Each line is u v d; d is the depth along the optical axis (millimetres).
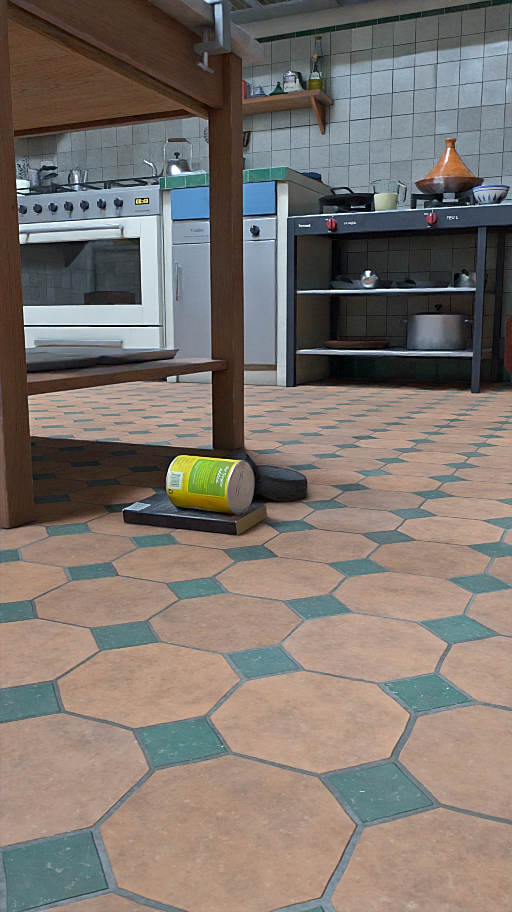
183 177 3372
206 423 2180
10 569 915
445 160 3148
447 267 3576
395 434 1962
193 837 441
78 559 952
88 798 478
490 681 629
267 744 537
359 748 532
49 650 691
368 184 3663
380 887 402
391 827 449
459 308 3583
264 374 3409
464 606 793
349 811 464
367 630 733
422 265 3621
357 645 699
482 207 2886
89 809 467
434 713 579
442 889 401
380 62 3553
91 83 1471
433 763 514
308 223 3168
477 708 586
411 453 1687
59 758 521
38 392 1146
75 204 3615
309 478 1428
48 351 1901
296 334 3299
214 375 1728
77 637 719
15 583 866
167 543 1018
